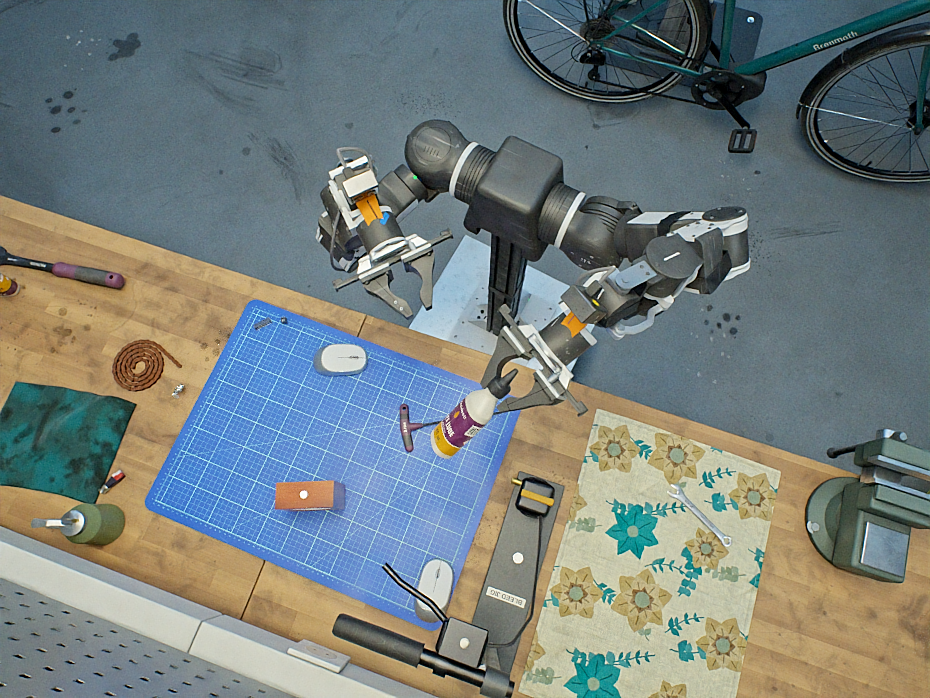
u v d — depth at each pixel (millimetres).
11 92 2529
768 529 1145
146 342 1254
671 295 842
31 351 1258
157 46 2591
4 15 2647
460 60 2558
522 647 1091
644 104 2489
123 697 681
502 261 1243
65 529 1051
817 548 1128
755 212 2343
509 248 1174
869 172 2297
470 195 1032
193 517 1157
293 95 2513
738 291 2249
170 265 1312
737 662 1080
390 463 1184
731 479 1172
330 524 1152
